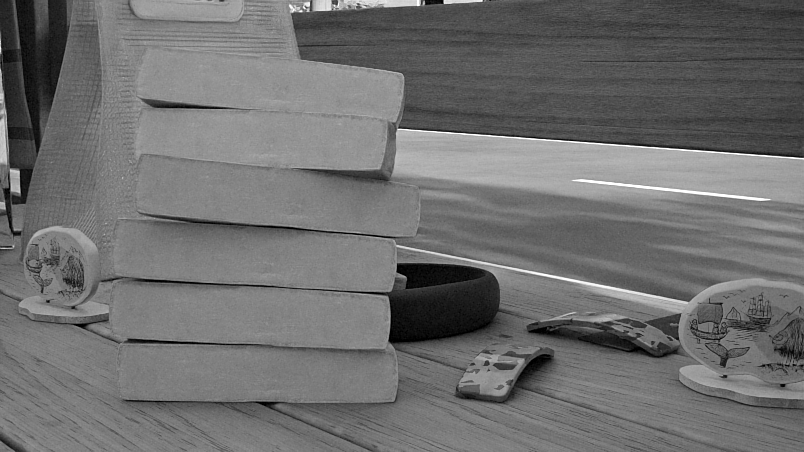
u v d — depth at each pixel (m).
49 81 1.717
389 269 0.547
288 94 0.560
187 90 0.568
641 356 0.643
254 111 0.557
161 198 0.527
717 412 0.540
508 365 0.576
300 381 0.553
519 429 0.514
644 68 0.874
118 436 0.503
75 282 0.728
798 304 0.553
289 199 0.541
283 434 0.507
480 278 0.708
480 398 0.558
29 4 1.699
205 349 0.551
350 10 1.153
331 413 0.537
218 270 0.545
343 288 0.547
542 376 0.601
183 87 0.569
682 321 0.586
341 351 0.552
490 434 0.507
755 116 0.803
